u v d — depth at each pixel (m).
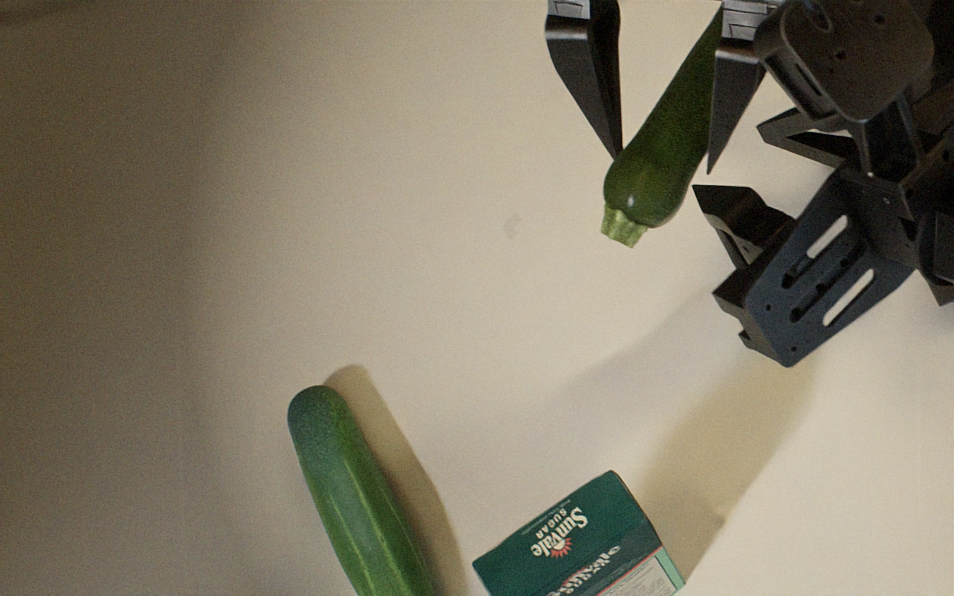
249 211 0.929
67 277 0.902
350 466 0.791
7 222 0.924
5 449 0.840
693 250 0.916
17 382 0.863
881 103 0.395
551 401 0.859
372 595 0.753
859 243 0.484
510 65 0.995
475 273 0.906
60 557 0.806
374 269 0.907
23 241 0.916
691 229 0.924
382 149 0.956
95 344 0.877
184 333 0.882
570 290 0.899
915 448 0.844
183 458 0.838
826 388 0.864
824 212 0.445
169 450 0.841
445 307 0.892
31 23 1.011
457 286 0.900
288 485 0.829
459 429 0.849
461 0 1.026
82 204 0.931
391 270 0.906
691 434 0.848
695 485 0.830
